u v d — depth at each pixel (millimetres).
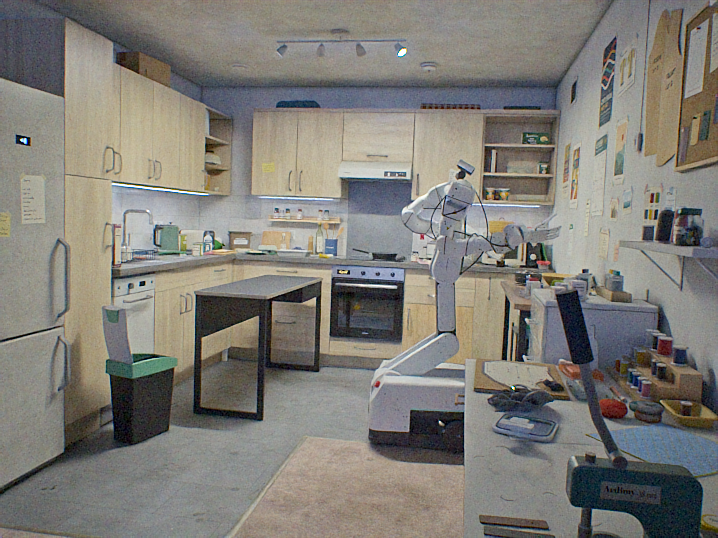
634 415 1583
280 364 4901
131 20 3741
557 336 2149
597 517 1014
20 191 2574
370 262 4832
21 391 2641
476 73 4724
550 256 4936
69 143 2928
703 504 1077
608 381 1929
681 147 1947
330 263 4888
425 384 3213
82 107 3012
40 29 2876
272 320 5045
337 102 5411
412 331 4851
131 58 4052
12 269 2552
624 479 741
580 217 3716
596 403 754
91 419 3329
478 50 4098
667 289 2062
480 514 1009
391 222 5393
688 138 1896
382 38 3914
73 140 2957
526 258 4837
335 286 4911
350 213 5451
